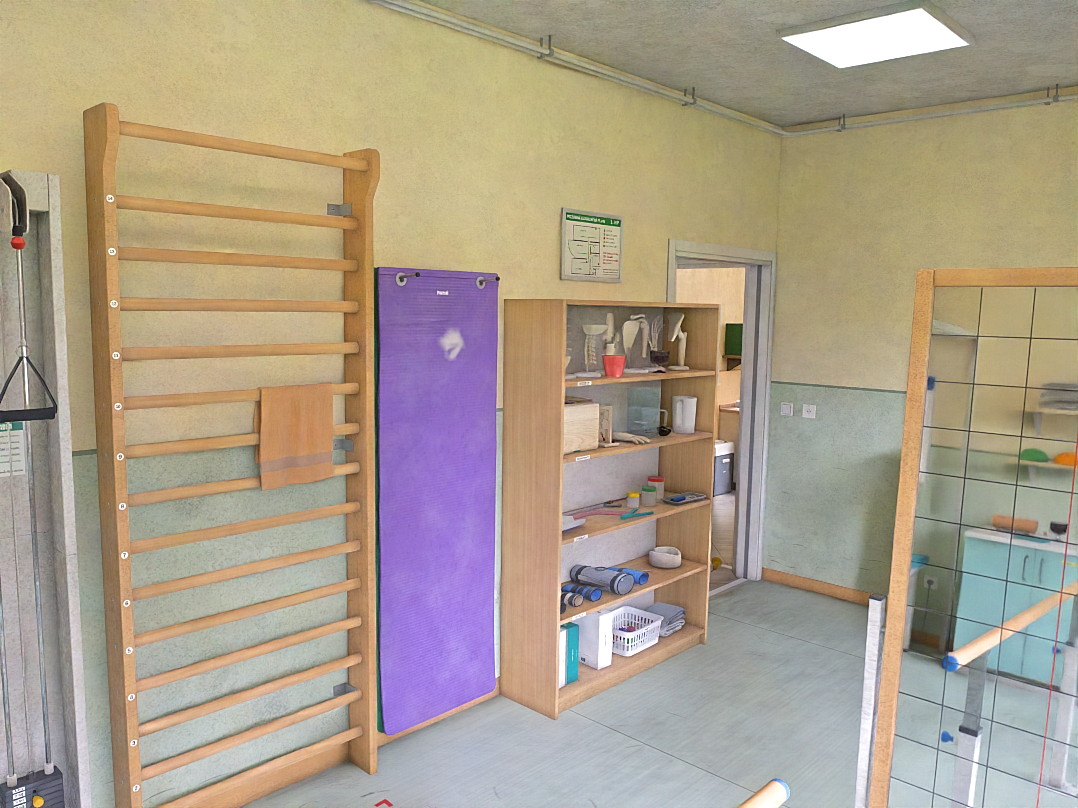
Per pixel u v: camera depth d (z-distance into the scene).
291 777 3.087
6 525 2.329
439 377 3.304
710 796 3.063
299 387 2.846
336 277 3.045
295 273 2.924
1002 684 1.731
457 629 3.502
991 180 4.465
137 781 2.517
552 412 3.495
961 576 1.783
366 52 3.047
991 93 4.347
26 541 2.369
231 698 2.773
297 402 2.834
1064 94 4.201
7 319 2.285
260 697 2.975
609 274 4.155
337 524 3.145
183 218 2.625
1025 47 3.588
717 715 3.685
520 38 3.589
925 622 1.836
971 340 1.760
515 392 3.637
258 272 2.824
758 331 5.396
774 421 5.450
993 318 1.730
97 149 2.308
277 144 2.830
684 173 4.551
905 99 4.514
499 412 3.704
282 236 2.875
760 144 5.098
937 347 1.808
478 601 3.574
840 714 3.707
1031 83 4.140
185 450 2.585
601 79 3.991
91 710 2.556
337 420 3.104
